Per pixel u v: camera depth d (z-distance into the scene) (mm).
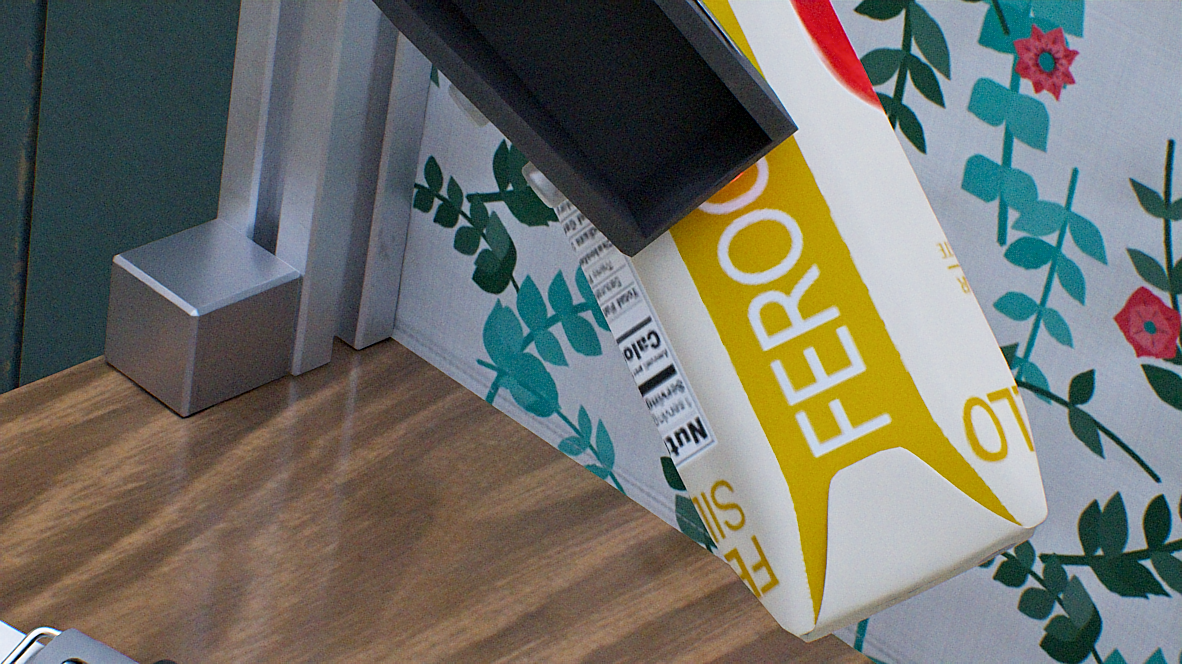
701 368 375
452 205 892
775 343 373
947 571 374
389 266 909
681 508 865
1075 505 769
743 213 376
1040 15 732
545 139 345
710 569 855
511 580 837
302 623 808
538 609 828
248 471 860
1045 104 738
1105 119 728
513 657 809
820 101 378
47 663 740
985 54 746
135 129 1166
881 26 765
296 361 899
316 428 882
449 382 913
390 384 907
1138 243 732
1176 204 721
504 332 893
